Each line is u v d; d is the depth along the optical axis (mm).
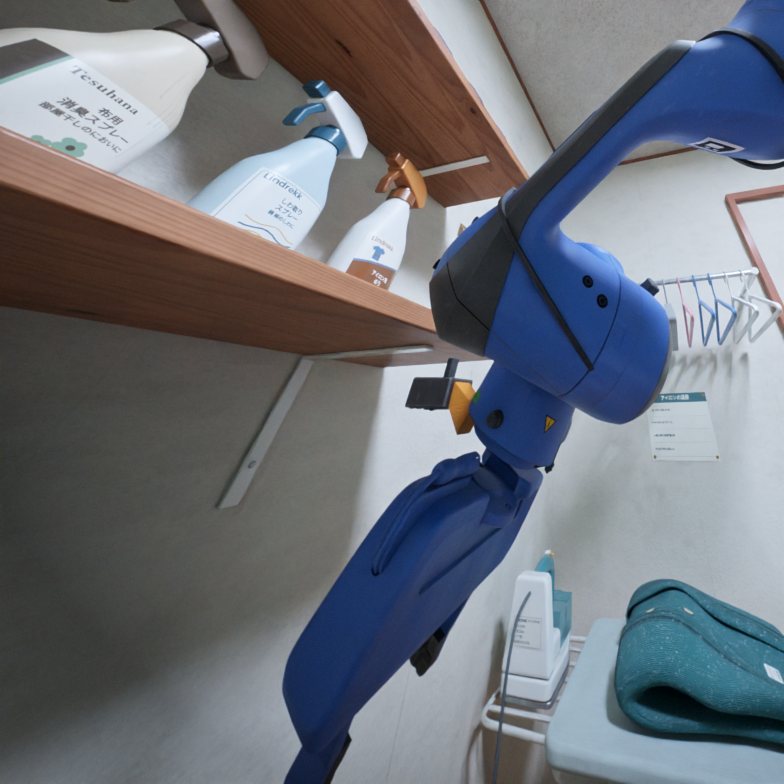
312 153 298
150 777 218
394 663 145
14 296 183
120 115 188
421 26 354
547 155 1524
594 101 1418
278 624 295
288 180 267
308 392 354
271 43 366
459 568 183
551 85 1346
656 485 851
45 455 203
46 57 164
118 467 228
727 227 1304
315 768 134
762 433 859
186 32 229
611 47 1213
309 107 306
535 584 566
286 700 121
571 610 749
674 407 951
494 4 1080
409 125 471
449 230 660
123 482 229
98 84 180
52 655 194
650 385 169
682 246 1305
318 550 335
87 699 201
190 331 257
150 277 164
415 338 295
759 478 805
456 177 573
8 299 187
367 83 411
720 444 868
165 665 232
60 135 166
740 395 927
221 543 269
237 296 191
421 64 391
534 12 1103
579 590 766
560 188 168
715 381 967
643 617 518
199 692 244
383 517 155
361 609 133
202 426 271
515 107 1204
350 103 437
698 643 475
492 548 225
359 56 381
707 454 861
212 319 230
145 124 200
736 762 386
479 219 183
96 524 215
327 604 135
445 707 446
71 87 170
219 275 164
